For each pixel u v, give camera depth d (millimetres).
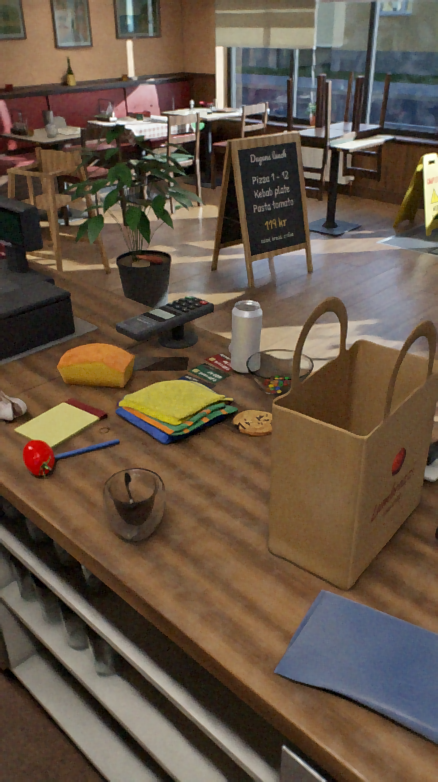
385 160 6359
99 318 1771
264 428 1270
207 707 1078
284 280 4632
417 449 982
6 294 1610
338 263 4932
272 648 841
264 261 4995
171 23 7403
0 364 1533
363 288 4477
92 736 1587
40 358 1567
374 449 831
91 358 1406
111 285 4591
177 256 5126
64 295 1613
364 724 750
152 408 1292
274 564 970
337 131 5265
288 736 772
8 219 1658
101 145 6917
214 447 1235
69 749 1682
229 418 1323
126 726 1311
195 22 7366
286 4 6454
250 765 993
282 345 3722
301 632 857
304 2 6312
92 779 1615
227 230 4675
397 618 876
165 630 902
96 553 994
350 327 3923
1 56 6188
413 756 717
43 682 1718
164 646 1183
